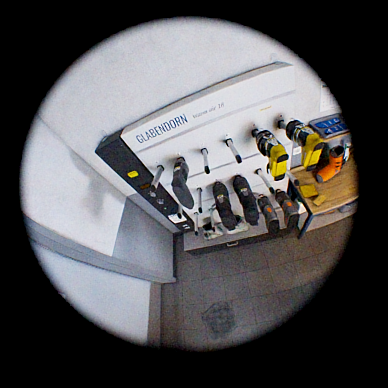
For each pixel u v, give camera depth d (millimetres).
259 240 1883
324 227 1716
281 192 1456
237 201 1643
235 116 925
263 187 1485
